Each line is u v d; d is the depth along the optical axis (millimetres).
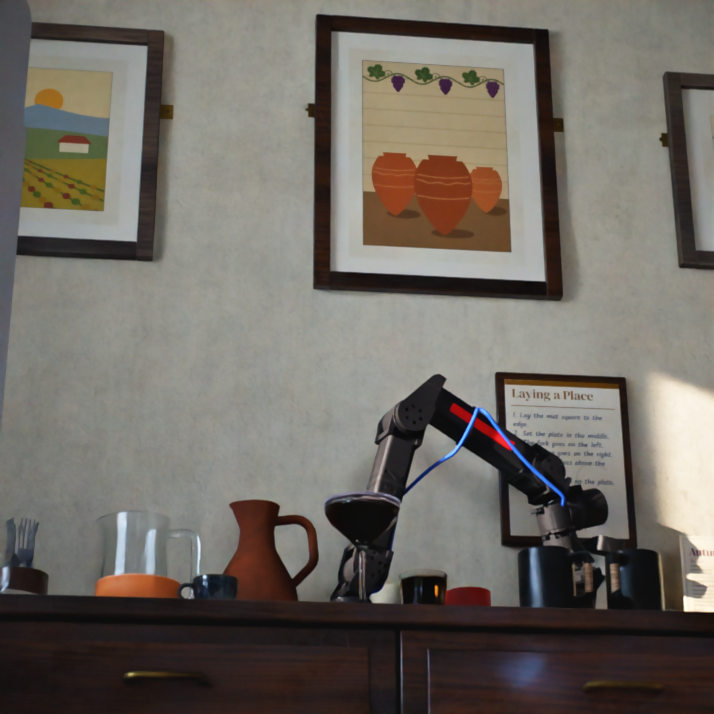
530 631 2283
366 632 2245
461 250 3024
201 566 2747
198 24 3154
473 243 3033
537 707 2229
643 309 3034
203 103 3088
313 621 2229
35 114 3025
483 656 2247
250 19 3172
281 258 2984
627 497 2872
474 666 2241
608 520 2851
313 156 3073
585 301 3025
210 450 2827
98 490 2776
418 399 2603
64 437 2804
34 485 2766
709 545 2757
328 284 2951
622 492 2874
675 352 3008
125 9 3147
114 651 2189
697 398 2977
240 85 3113
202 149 3050
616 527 2848
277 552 2772
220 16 3166
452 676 2232
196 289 2940
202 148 3051
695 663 2280
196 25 3152
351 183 3050
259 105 3101
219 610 2217
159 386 2861
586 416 2921
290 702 2192
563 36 3245
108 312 2902
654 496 2894
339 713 2194
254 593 2506
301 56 3154
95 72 3075
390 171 3070
